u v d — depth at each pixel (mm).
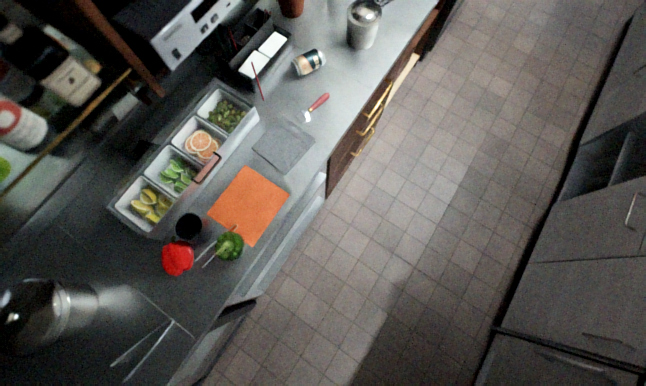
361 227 1830
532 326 1345
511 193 1895
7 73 569
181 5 618
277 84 1092
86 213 946
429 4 1206
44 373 811
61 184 903
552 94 2116
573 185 1787
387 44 1146
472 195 1891
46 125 593
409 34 1160
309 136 1025
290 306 1694
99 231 929
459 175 1932
